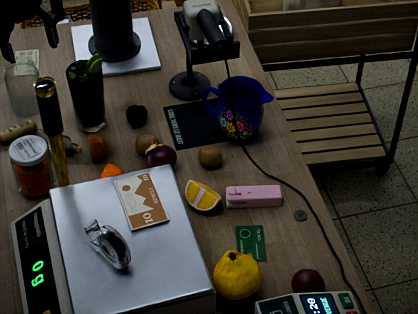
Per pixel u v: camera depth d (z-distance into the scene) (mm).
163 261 1356
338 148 2821
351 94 3026
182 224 1414
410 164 2926
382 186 2845
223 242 1511
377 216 2746
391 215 2752
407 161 2937
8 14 1267
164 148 1601
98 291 1309
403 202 2795
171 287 1319
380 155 2803
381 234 2691
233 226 1539
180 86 1799
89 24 1970
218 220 1548
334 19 2309
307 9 2277
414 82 3253
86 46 1892
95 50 1867
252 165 1654
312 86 3069
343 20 2318
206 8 1510
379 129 3051
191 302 1335
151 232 1399
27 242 1431
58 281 1346
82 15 2410
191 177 1624
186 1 1524
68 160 1646
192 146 1684
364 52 2424
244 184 1616
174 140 1695
